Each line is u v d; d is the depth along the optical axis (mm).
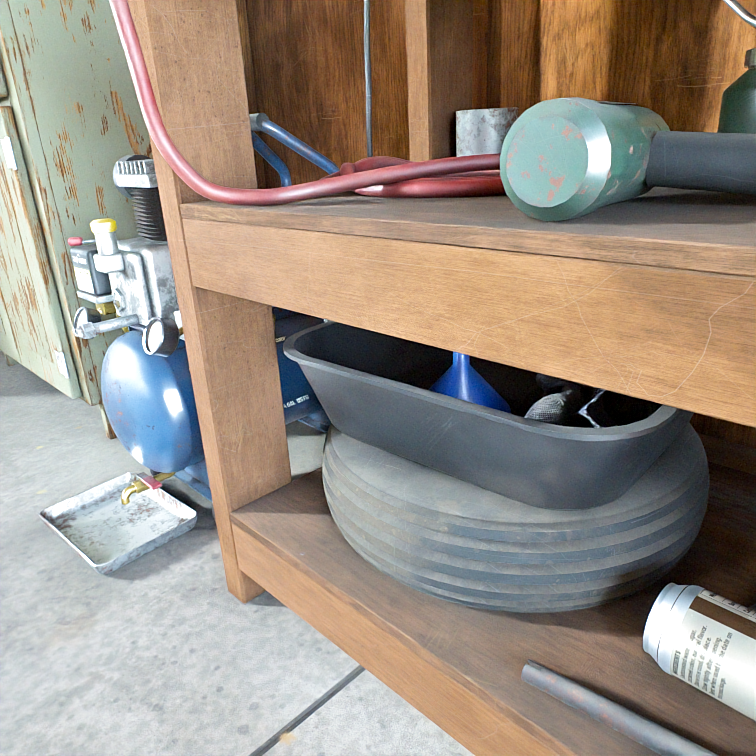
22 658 668
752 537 591
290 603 634
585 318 303
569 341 313
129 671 643
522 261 319
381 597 541
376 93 1096
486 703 450
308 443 1102
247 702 600
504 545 480
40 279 1050
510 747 444
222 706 597
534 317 324
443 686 482
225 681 625
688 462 543
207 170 570
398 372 747
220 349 623
